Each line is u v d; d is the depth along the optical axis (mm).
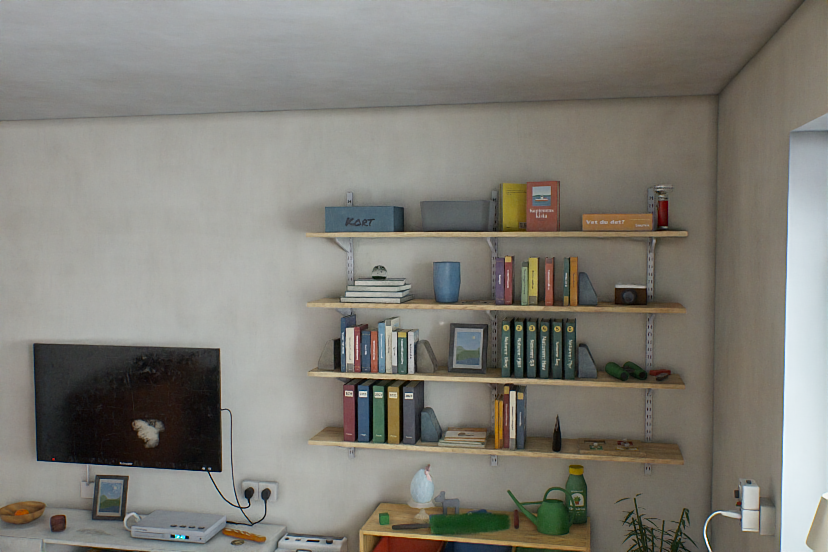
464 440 3467
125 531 3819
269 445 3903
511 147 3585
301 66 2774
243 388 3915
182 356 3808
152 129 3941
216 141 3875
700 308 3455
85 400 3929
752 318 2624
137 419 3876
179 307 3962
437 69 2836
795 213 2151
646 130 3462
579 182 3532
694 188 3434
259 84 3112
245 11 2077
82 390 3929
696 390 3477
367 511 3818
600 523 3593
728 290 3092
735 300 2939
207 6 2029
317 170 3777
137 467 4058
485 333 3505
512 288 3411
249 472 3933
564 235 3298
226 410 3940
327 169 3767
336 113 3743
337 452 3833
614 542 3585
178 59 2654
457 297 3517
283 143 3805
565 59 2677
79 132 4024
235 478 3950
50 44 2434
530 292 3377
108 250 4026
